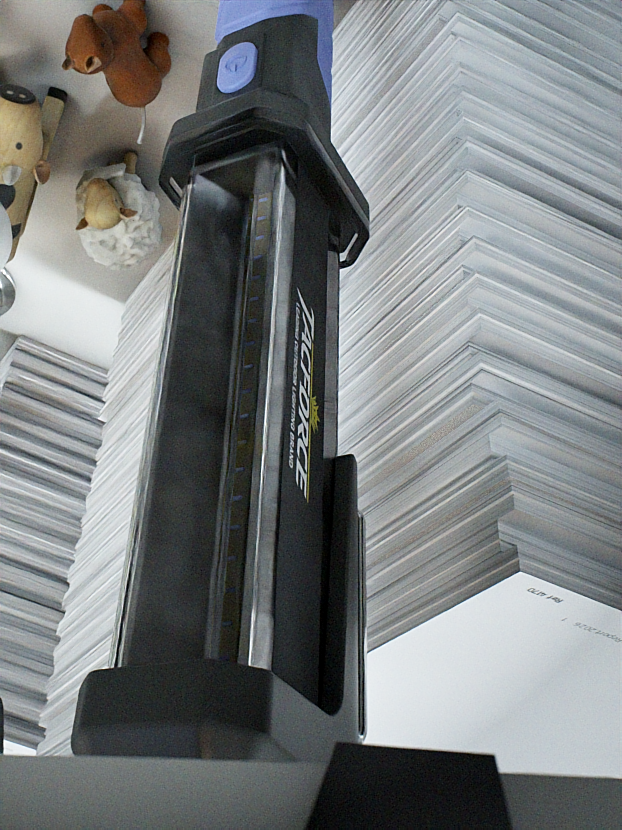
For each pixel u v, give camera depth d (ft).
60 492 2.016
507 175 1.052
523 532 0.789
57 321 2.137
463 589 0.790
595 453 0.845
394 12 1.352
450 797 0.224
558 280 0.970
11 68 1.691
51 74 1.687
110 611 1.446
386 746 0.265
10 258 1.701
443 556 0.827
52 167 1.833
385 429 0.965
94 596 1.528
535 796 0.238
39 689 1.778
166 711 0.595
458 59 1.166
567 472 0.842
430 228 1.031
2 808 0.236
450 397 0.889
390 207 1.153
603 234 1.046
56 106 1.686
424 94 1.191
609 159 1.147
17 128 1.454
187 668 0.606
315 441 0.799
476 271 0.926
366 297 1.101
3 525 1.925
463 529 0.821
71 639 1.547
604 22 1.363
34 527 1.968
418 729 0.963
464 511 0.827
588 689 0.853
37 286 2.068
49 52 1.657
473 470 0.832
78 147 1.791
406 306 1.019
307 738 0.622
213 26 1.577
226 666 0.602
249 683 0.599
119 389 1.843
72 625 1.572
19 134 1.459
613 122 1.202
